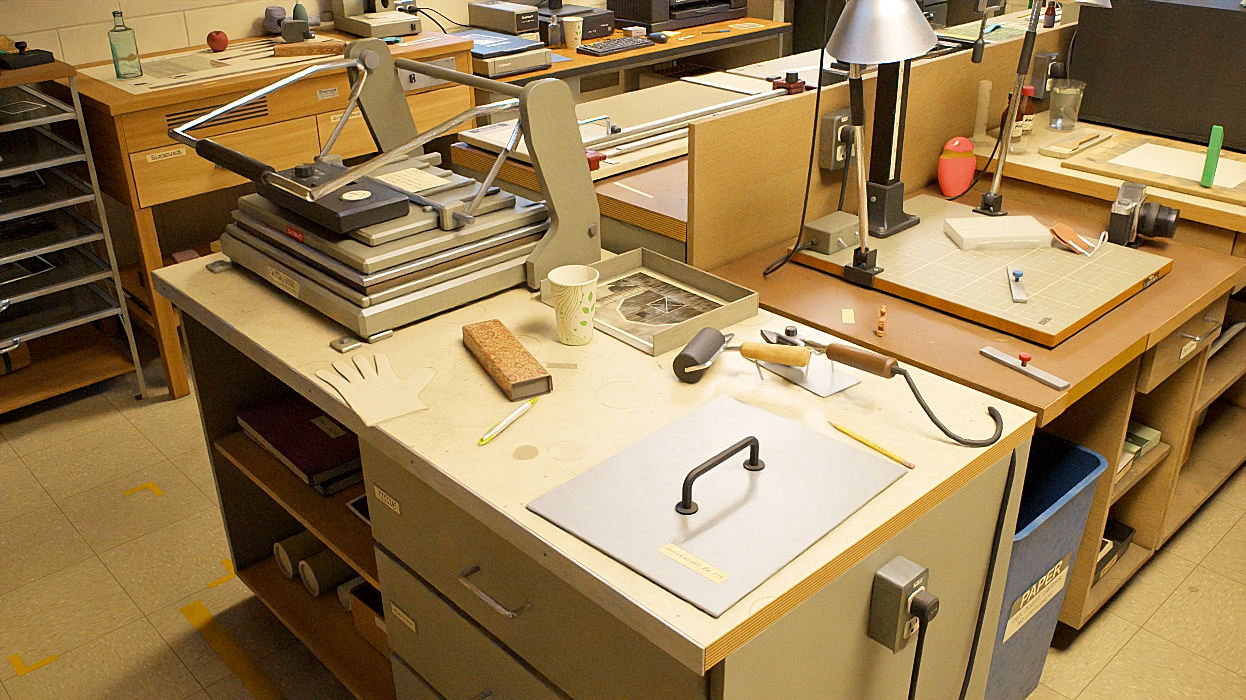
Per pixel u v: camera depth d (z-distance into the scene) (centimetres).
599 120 224.0
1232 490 272.2
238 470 228.4
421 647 167.4
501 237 187.5
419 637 166.7
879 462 138.4
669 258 193.8
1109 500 199.5
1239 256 203.0
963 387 157.2
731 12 466.6
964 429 146.6
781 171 204.2
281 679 218.2
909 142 231.5
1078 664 217.8
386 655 210.8
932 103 233.0
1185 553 249.5
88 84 308.6
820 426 148.0
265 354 172.4
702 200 191.4
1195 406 219.7
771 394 156.4
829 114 207.9
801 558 121.9
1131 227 203.2
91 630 232.0
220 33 345.2
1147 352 185.3
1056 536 185.1
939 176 233.0
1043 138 246.4
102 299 319.4
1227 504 266.7
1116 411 191.9
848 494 132.1
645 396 156.5
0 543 260.8
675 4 442.6
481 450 143.9
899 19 156.7
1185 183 211.9
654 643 115.2
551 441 145.7
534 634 138.3
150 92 296.8
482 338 167.6
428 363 167.1
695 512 129.1
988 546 153.1
